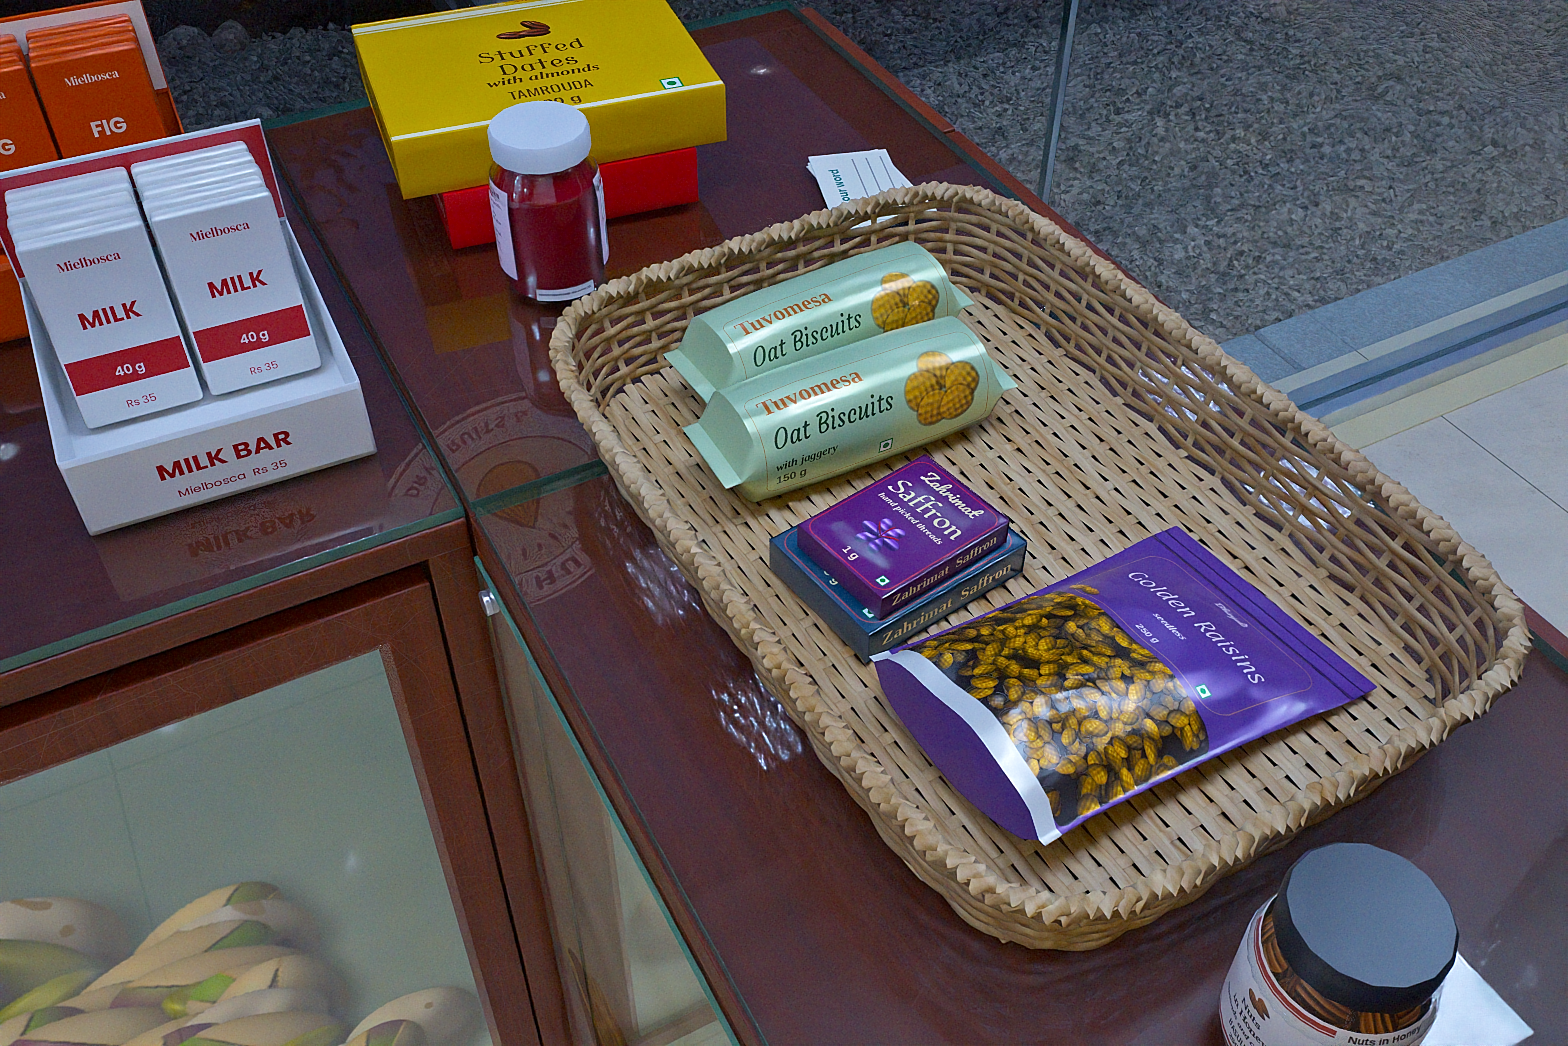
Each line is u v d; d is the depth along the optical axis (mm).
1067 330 859
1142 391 819
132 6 934
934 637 670
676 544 667
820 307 795
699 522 756
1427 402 2159
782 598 720
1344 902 499
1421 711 673
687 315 841
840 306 799
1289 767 649
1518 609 638
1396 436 2113
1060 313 860
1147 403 816
